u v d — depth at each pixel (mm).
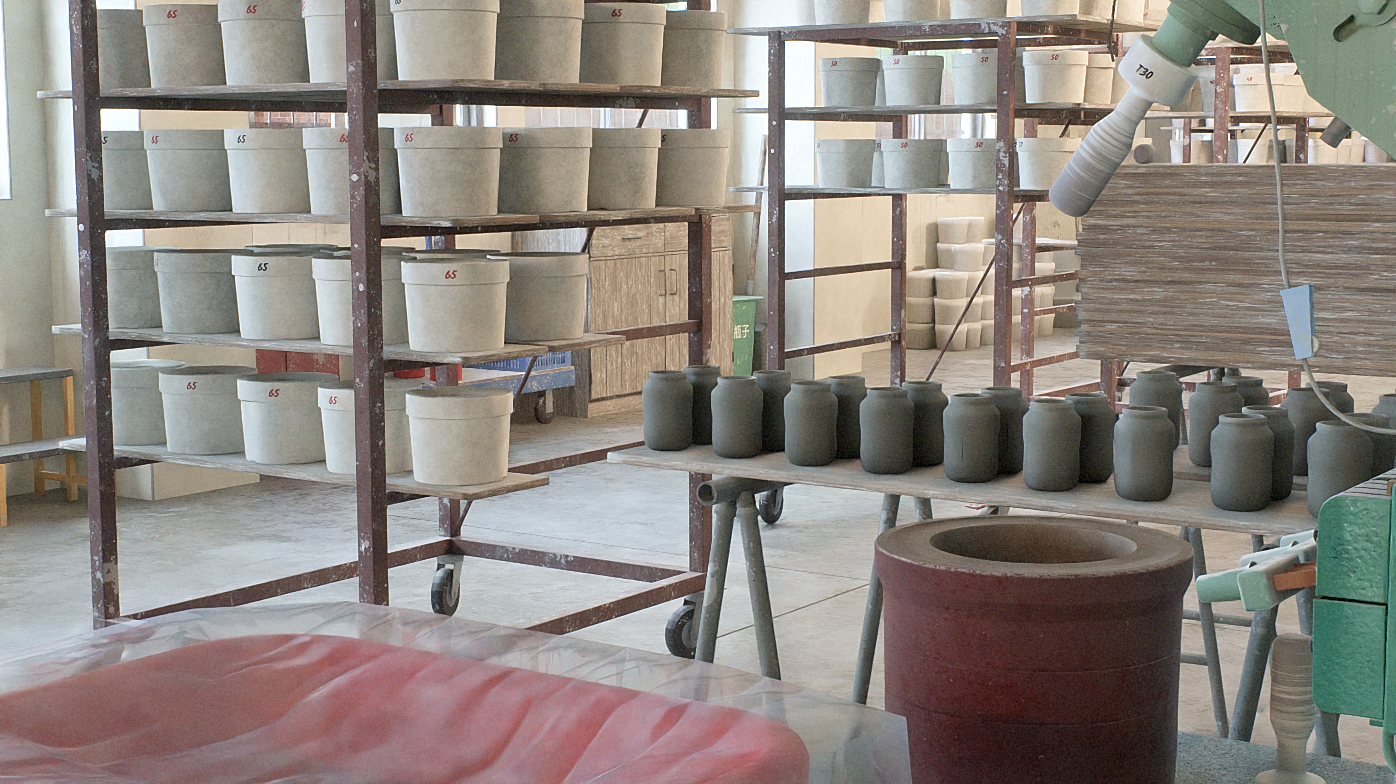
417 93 3722
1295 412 2512
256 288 3919
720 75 4292
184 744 1478
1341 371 3771
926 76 5989
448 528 5017
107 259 4164
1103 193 4005
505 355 3679
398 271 3808
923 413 2596
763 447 2745
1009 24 5696
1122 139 1640
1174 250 3931
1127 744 1643
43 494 6843
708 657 2692
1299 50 1501
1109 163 1648
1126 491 2350
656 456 2710
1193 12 1557
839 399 2661
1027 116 5846
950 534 1793
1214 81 7591
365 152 3611
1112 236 4008
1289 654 1657
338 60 3752
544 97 4024
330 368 7599
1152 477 2336
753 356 10097
